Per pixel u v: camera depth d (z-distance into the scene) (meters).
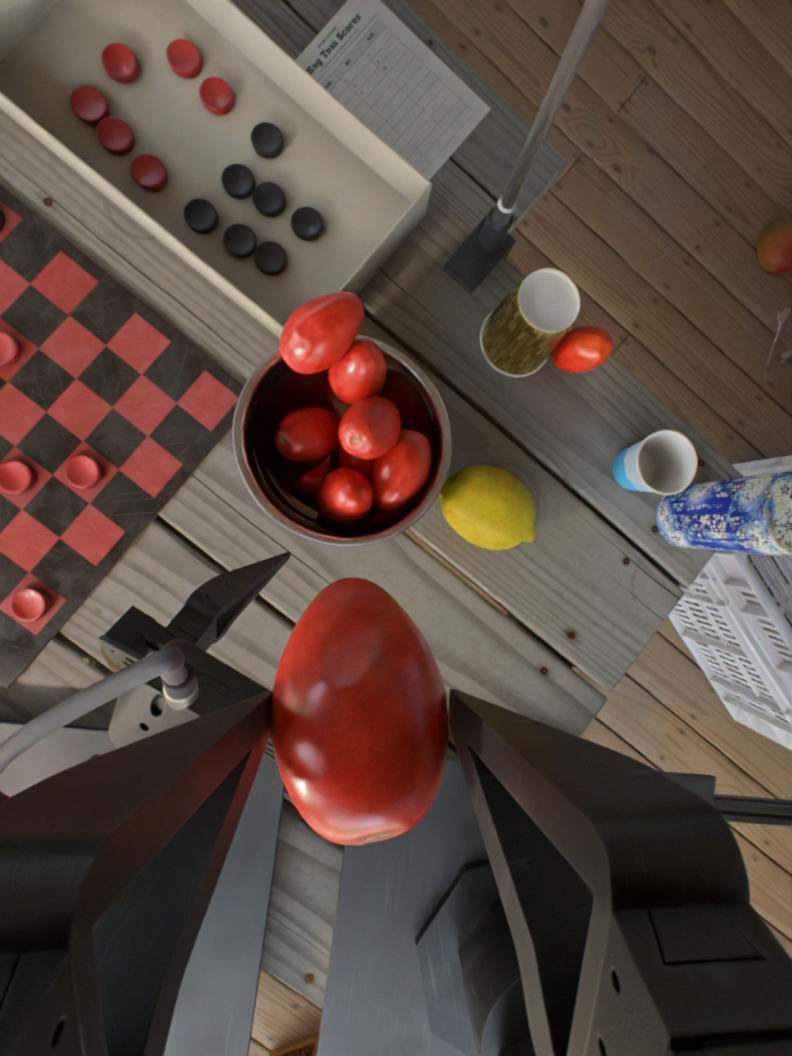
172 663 0.139
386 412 0.390
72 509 0.458
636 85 1.326
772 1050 0.050
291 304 0.482
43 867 0.056
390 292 0.497
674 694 1.339
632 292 1.325
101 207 0.464
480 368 0.508
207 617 0.282
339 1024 0.464
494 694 0.510
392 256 0.497
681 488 0.469
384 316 0.496
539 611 0.516
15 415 0.452
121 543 0.463
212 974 0.450
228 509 0.478
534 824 0.104
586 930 0.087
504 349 0.470
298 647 0.128
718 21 1.354
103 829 0.062
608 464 0.525
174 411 0.469
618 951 0.060
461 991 0.469
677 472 0.491
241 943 0.453
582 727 0.521
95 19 0.461
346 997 0.465
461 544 0.506
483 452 0.509
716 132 1.354
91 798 0.069
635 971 0.056
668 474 0.503
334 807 0.107
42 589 0.455
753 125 1.367
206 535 0.475
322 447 0.427
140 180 0.458
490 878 0.472
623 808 0.069
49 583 0.455
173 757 0.085
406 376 0.438
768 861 1.372
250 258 0.477
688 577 0.536
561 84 0.315
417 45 0.811
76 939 0.055
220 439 0.474
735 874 0.064
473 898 0.470
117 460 0.463
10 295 0.452
